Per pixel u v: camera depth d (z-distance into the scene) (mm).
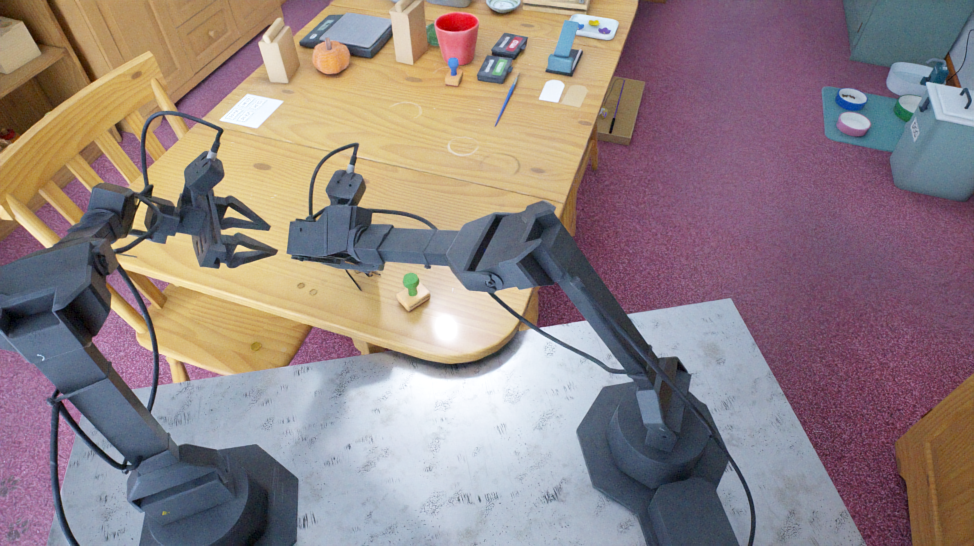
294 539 761
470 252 651
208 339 1299
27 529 1450
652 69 2855
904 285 1966
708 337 978
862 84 2780
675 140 2486
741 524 780
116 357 1788
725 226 2151
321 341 1827
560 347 966
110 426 567
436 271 1029
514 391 914
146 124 780
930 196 2259
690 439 774
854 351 1796
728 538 718
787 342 1819
